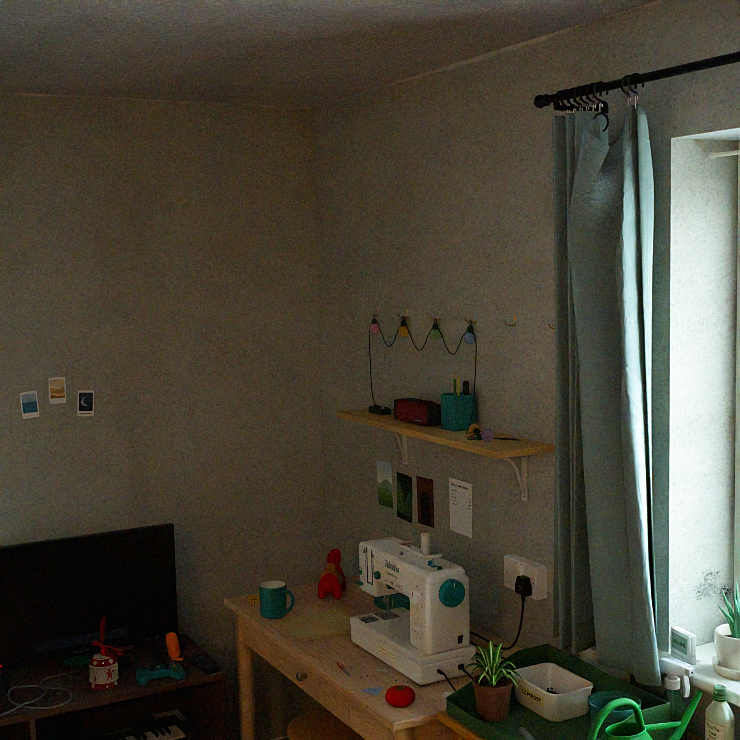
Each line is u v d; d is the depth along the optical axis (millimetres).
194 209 3742
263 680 4000
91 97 3550
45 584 3388
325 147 3852
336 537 3981
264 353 3904
